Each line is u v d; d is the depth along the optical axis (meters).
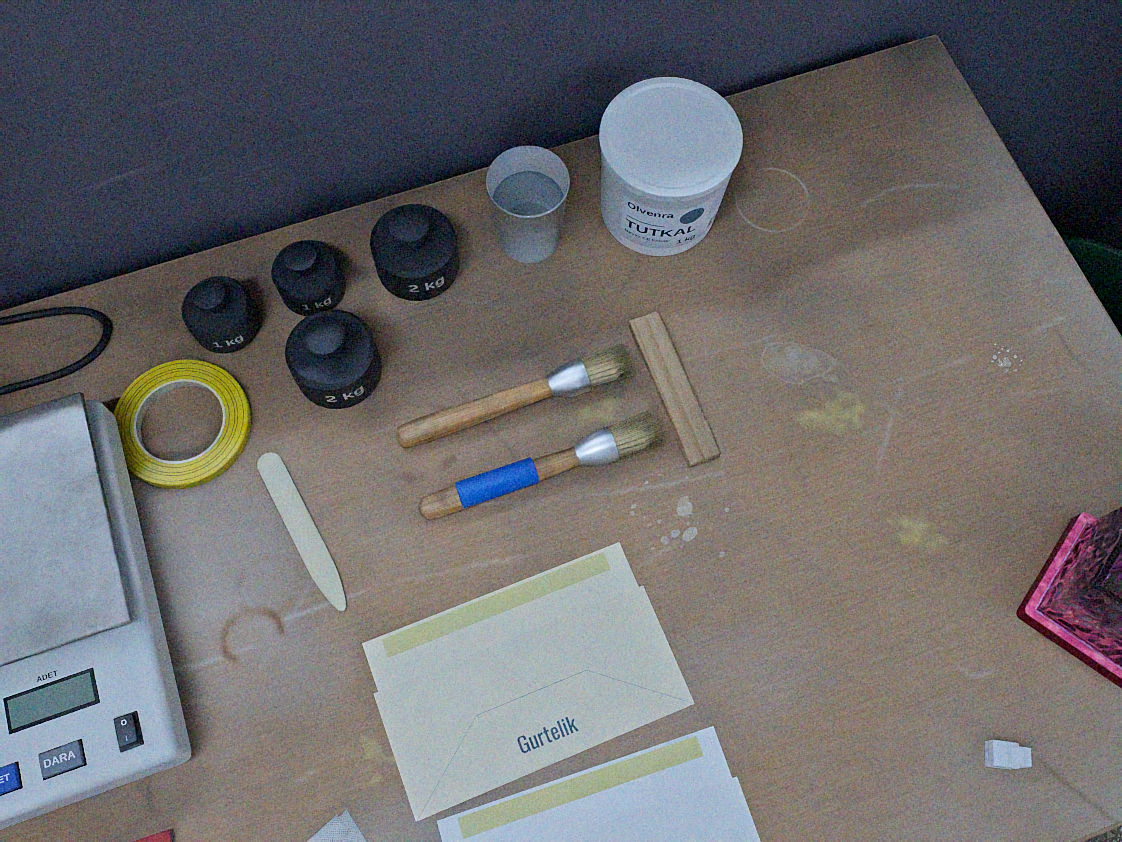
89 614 0.790
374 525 0.901
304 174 0.979
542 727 0.841
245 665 0.856
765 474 0.923
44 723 0.782
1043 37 1.230
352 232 1.005
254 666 0.856
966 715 0.851
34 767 0.771
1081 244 1.491
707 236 1.010
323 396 0.909
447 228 0.949
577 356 0.962
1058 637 0.860
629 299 0.984
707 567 0.892
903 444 0.936
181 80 0.821
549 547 0.896
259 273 0.987
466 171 1.065
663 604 0.880
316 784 0.824
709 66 1.049
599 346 0.966
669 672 0.859
